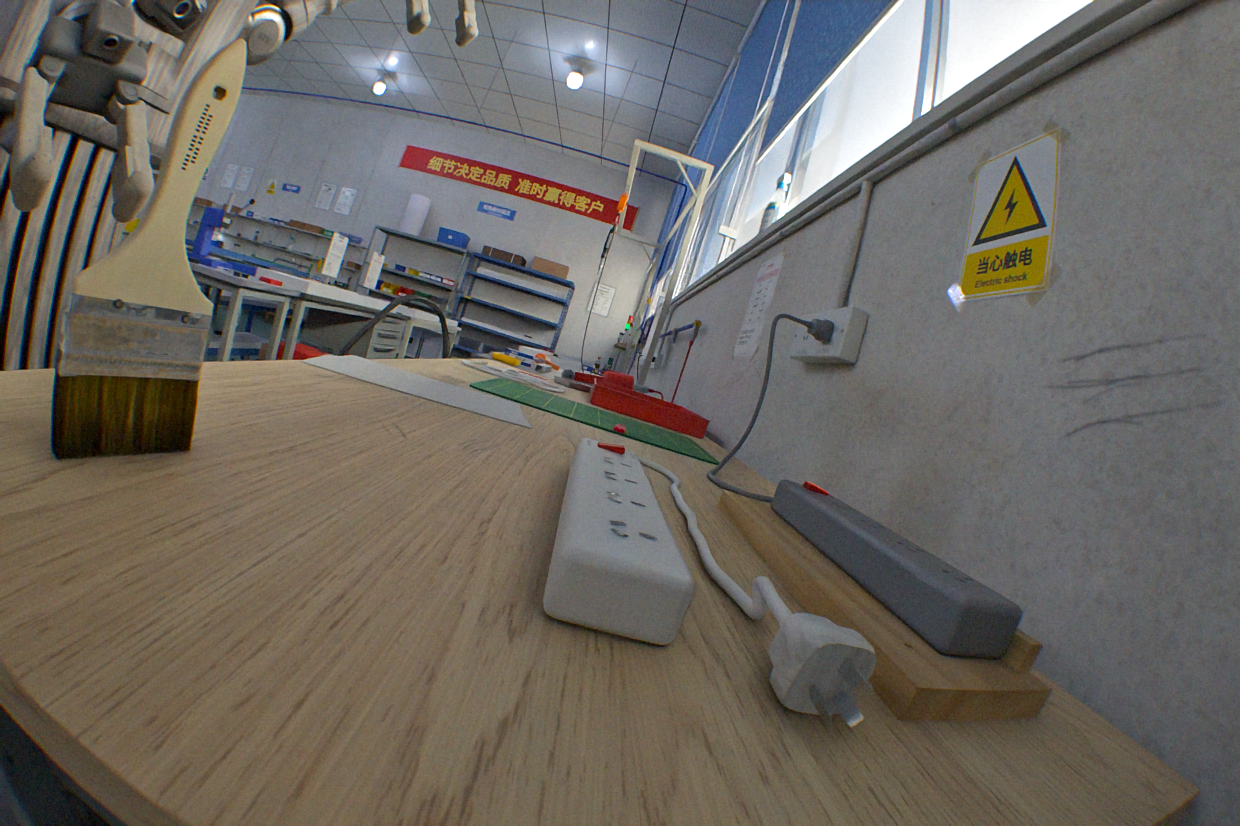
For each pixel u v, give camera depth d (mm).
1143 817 81
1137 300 251
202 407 249
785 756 133
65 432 119
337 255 3276
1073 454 296
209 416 241
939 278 546
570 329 6995
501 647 156
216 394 282
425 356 5234
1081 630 236
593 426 800
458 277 6344
